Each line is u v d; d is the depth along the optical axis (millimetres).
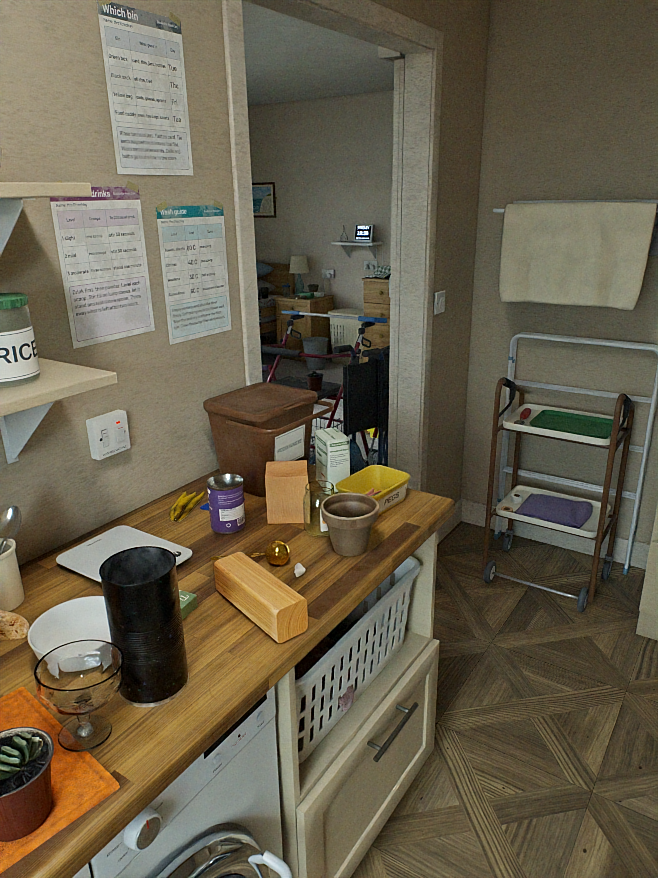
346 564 1263
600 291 2315
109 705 923
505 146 2688
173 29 1347
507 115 2648
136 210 1353
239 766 1078
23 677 980
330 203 6340
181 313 1509
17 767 722
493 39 2592
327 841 1339
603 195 2545
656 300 2553
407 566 1596
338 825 1371
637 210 2180
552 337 2717
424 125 2337
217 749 1010
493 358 2994
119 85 1267
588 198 2577
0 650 1039
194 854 976
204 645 1042
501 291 2493
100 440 1355
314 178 6354
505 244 2444
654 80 2343
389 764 1554
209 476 1671
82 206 1249
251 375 1740
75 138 1213
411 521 1424
